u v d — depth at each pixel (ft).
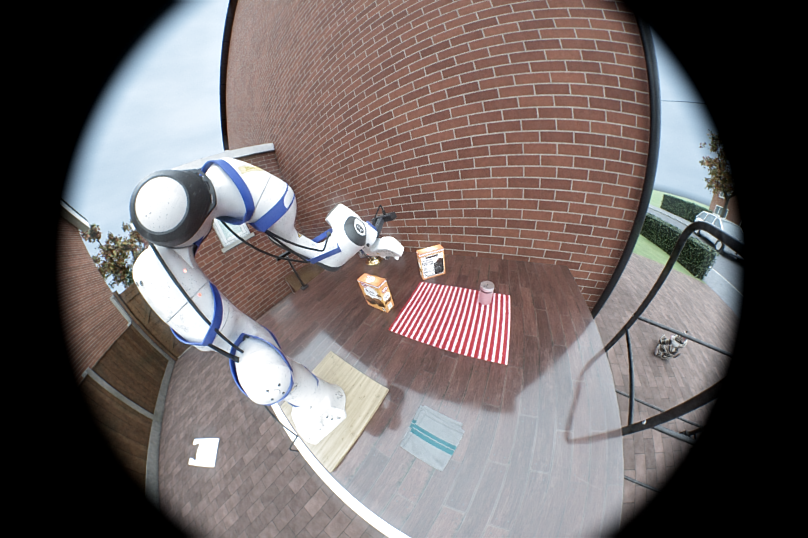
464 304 2.299
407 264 3.773
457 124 2.607
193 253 0.486
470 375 1.399
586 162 1.579
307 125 4.418
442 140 2.979
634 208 1.217
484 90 1.900
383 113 3.156
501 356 1.452
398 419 1.162
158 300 0.254
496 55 1.308
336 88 3.114
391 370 1.667
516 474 0.472
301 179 6.385
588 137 1.313
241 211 0.621
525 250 3.300
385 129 3.416
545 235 2.835
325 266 1.436
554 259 2.935
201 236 0.482
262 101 4.602
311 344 2.189
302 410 0.985
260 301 7.062
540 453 0.527
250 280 6.548
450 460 0.746
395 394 1.402
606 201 1.625
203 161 3.416
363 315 2.594
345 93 3.139
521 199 2.791
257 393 0.510
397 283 3.198
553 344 1.306
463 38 1.304
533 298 1.984
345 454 0.869
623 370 1.365
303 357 1.976
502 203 3.082
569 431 0.542
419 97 2.563
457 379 1.403
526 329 1.623
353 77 2.737
